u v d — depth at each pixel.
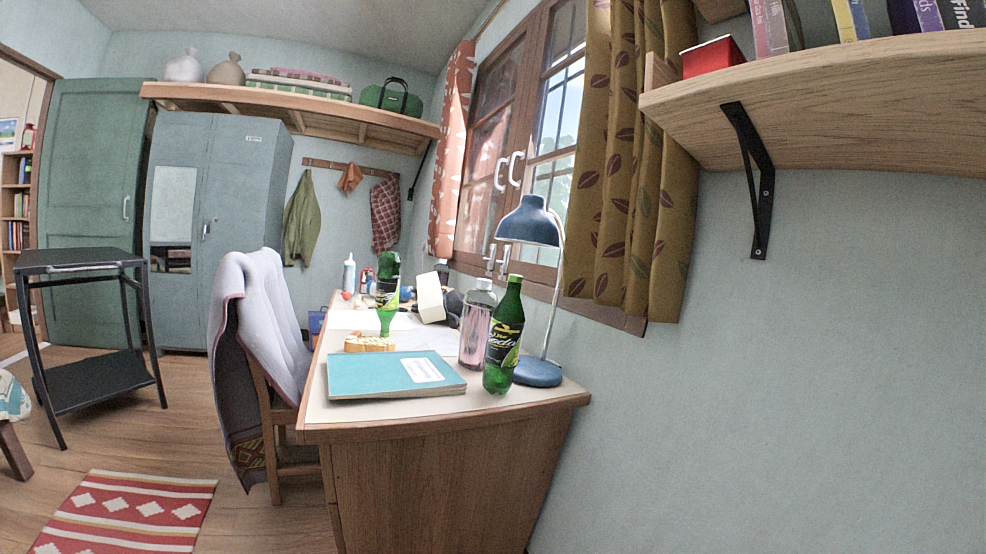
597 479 0.545
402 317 0.939
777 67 0.134
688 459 0.381
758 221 0.281
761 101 0.175
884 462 0.141
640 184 0.388
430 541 0.507
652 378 0.465
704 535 0.323
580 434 0.607
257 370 0.677
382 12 1.376
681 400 0.410
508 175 0.866
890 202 0.153
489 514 0.567
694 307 0.405
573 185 0.502
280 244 2.002
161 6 0.764
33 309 0.809
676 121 0.269
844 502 0.168
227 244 1.450
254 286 0.603
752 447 0.296
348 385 0.416
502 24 1.082
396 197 2.298
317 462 1.046
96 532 0.310
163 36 1.008
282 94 1.303
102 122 0.813
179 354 1.469
